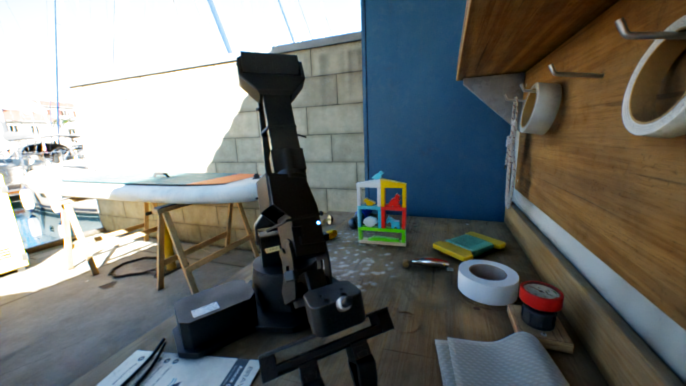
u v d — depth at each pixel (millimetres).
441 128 1010
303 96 2328
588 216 402
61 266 2690
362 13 1023
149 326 1762
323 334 218
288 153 378
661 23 276
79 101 3348
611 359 332
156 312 1905
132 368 386
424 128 1031
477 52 565
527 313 421
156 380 365
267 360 273
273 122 394
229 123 2649
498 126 947
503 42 507
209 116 2714
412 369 371
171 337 449
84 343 1632
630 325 331
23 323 1839
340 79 2189
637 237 299
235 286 490
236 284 497
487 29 439
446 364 370
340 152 2318
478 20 402
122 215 3523
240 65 412
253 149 2615
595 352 367
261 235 499
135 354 411
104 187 2166
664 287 260
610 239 347
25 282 2397
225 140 2708
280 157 374
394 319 472
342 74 2175
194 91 2714
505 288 490
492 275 567
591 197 395
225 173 2547
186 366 386
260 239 488
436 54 966
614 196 342
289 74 440
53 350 1585
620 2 344
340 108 2238
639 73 266
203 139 2801
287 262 328
